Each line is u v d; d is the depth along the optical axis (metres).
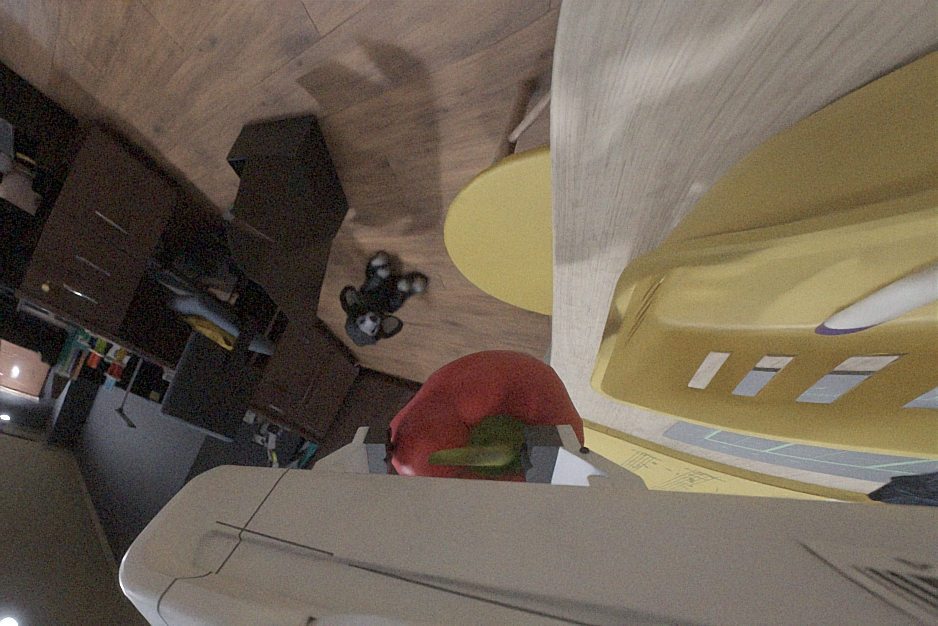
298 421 2.289
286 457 3.203
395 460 0.144
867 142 0.063
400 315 1.418
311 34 0.482
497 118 0.468
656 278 0.099
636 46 0.071
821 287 0.095
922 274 0.083
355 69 0.510
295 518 0.099
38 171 1.087
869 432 0.098
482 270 0.465
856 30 0.064
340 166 0.775
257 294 1.919
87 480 4.350
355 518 0.090
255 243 0.673
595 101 0.082
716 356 0.135
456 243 0.443
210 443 2.584
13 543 2.769
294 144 0.674
